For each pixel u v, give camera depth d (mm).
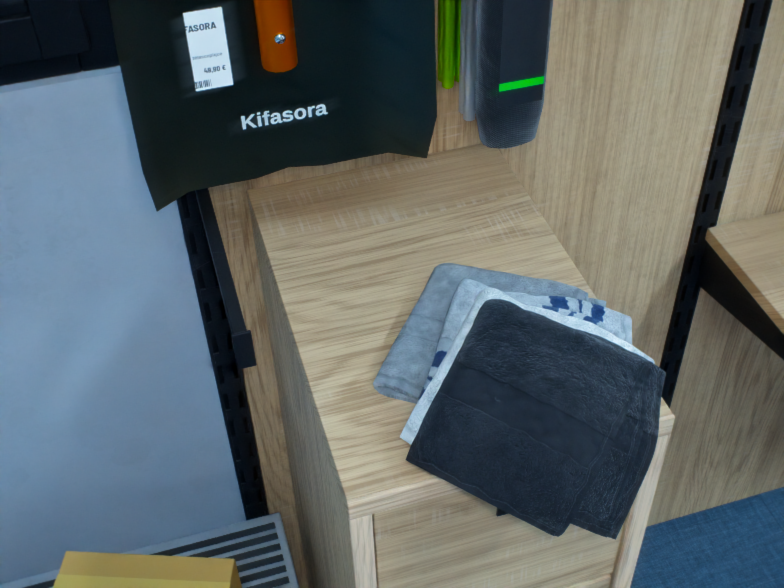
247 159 789
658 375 787
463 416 741
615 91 1083
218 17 702
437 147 1063
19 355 1144
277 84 760
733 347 1466
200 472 1373
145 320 1164
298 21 726
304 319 885
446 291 879
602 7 1006
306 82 761
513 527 842
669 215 1238
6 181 992
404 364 820
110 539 1413
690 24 1052
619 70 1065
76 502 1340
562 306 847
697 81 1107
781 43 1106
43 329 1129
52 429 1237
